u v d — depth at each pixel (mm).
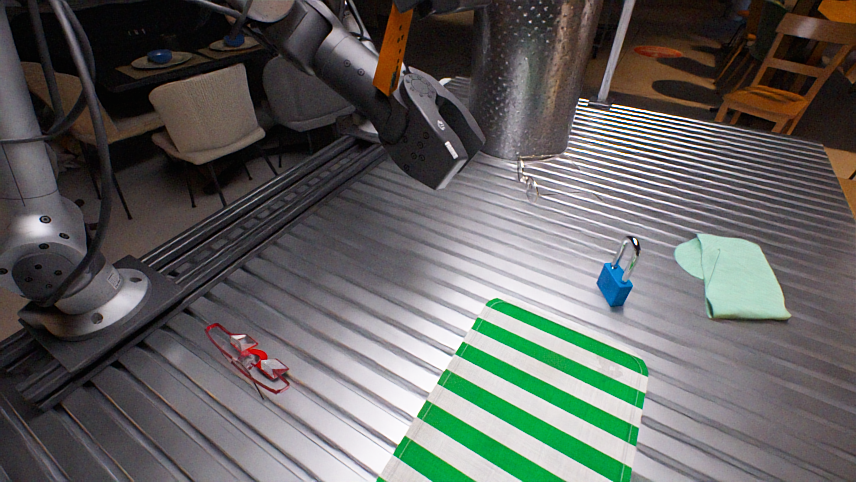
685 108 3256
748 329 462
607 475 338
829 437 363
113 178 2002
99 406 393
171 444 364
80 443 366
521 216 636
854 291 510
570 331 456
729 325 473
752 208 651
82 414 386
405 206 662
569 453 353
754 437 365
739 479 337
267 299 503
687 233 599
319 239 595
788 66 2245
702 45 4828
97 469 347
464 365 423
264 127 3021
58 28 2333
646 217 635
